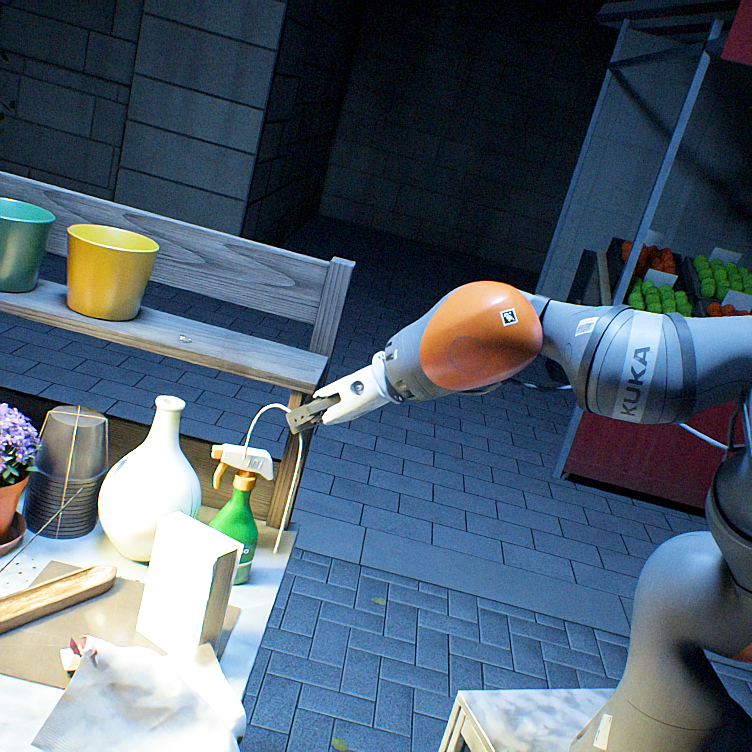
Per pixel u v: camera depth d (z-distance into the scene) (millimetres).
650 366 1035
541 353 1206
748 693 3165
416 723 2551
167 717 1065
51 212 1480
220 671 1195
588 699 1640
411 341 1138
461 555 3557
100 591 1292
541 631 3183
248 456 1346
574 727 1553
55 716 994
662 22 6074
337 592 3074
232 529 1374
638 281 4565
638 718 1367
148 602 1221
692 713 1333
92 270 1344
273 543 1559
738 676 3254
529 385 1206
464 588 3321
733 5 5526
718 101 6328
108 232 1445
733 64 6253
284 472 1575
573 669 3011
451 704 2668
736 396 1098
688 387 1034
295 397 1378
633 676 1382
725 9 5612
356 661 2742
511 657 2988
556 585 3530
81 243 1333
